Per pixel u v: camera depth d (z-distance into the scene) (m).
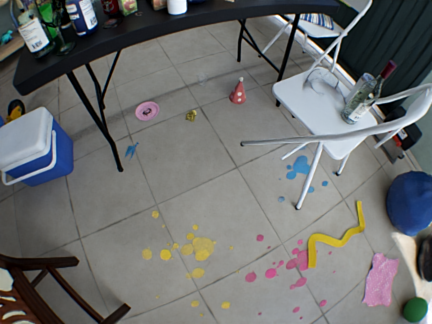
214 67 1.444
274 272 0.888
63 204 0.960
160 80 1.364
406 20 0.798
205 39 1.605
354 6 0.948
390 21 0.910
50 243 0.859
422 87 0.491
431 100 0.360
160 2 0.481
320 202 1.049
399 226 0.895
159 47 1.536
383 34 1.016
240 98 1.273
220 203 1.025
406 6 0.732
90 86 1.330
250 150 1.161
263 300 0.829
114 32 0.445
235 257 0.916
